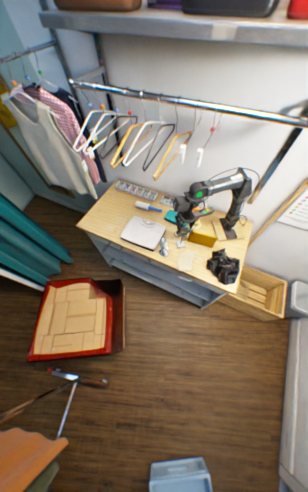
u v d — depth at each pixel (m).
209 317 1.662
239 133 0.805
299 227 1.059
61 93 0.842
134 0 0.490
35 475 0.607
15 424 1.303
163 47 0.683
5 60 0.691
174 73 0.733
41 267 1.623
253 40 0.400
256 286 1.798
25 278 1.533
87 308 1.290
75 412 1.331
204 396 1.362
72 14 0.508
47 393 0.955
